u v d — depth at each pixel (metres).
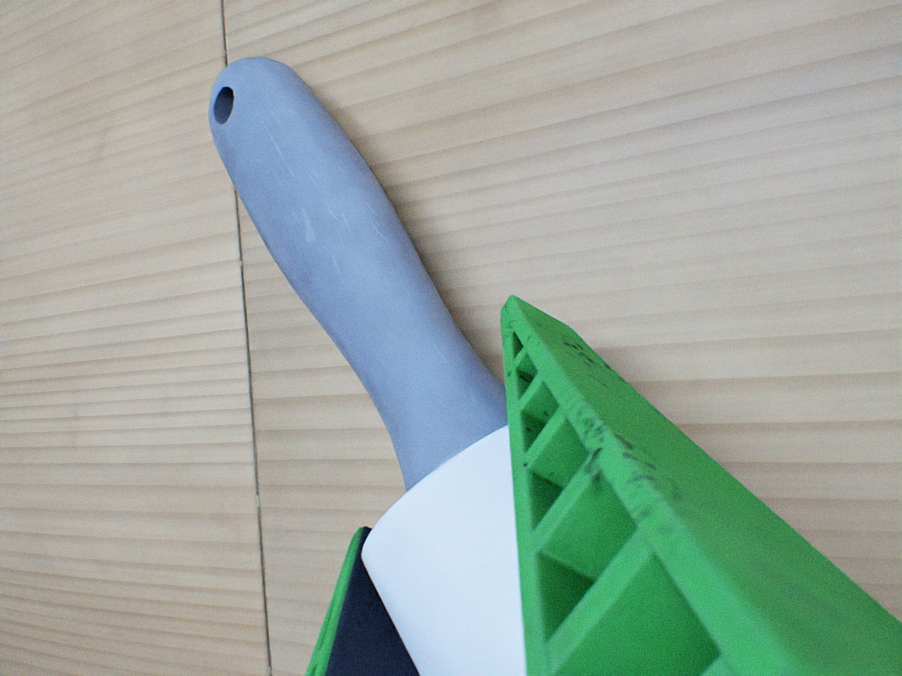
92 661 0.231
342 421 0.188
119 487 0.225
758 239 0.144
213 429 0.208
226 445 0.206
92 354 0.230
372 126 0.184
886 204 0.134
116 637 0.226
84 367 0.232
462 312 0.173
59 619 0.239
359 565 0.142
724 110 0.147
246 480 0.202
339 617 0.129
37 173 0.243
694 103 0.149
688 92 0.150
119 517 0.225
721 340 0.147
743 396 0.145
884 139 0.134
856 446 0.136
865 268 0.136
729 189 0.146
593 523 0.065
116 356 0.225
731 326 0.146
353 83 0.186
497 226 0.169
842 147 0.137
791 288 0.141
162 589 0.217
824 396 0.139
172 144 0.215
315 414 0.192
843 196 0.137
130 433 0.223
